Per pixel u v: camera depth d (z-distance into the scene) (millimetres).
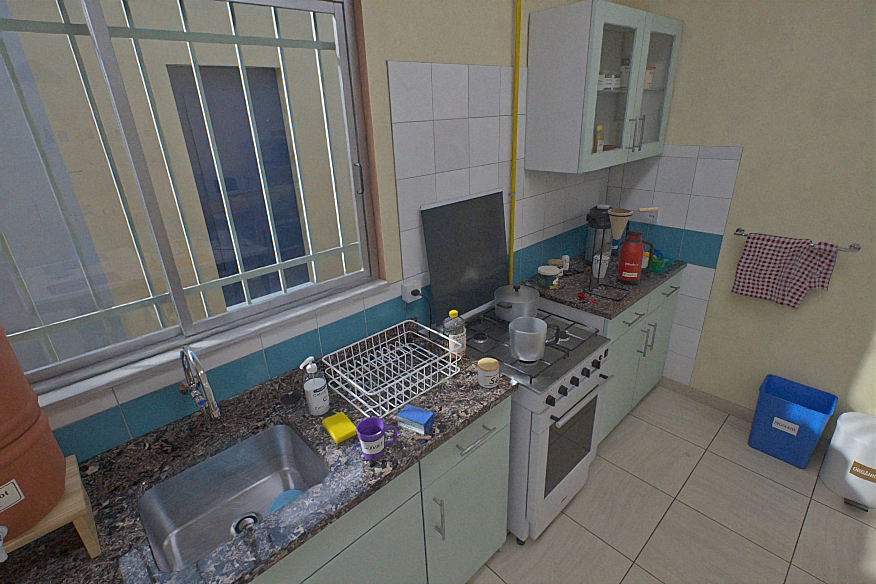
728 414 2616
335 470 1162
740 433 2464
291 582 1041
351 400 1406
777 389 2358
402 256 1721
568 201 2481
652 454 2345
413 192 1675
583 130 1837
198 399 1193
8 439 806
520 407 1599
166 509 1207
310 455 1295
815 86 1935
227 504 1313
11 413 811
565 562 1814
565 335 1824
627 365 2311
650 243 2184
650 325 2361
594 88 1796
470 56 1706
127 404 1177
